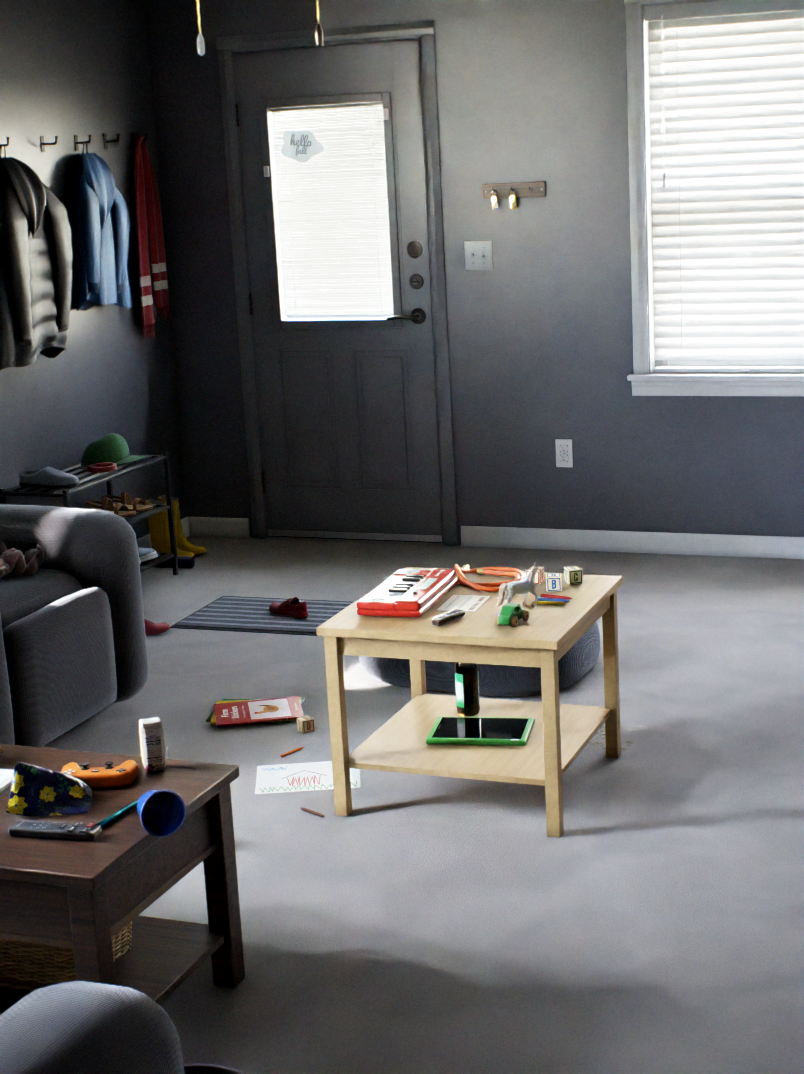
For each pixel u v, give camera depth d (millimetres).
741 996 3381
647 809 4333
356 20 6900
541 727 4552
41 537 5142
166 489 6919
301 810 4446
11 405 6413
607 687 4657
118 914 3118
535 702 4754
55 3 6593
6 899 3083
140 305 7260
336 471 7393
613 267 6749
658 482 6878
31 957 3257
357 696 5339
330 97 7005
